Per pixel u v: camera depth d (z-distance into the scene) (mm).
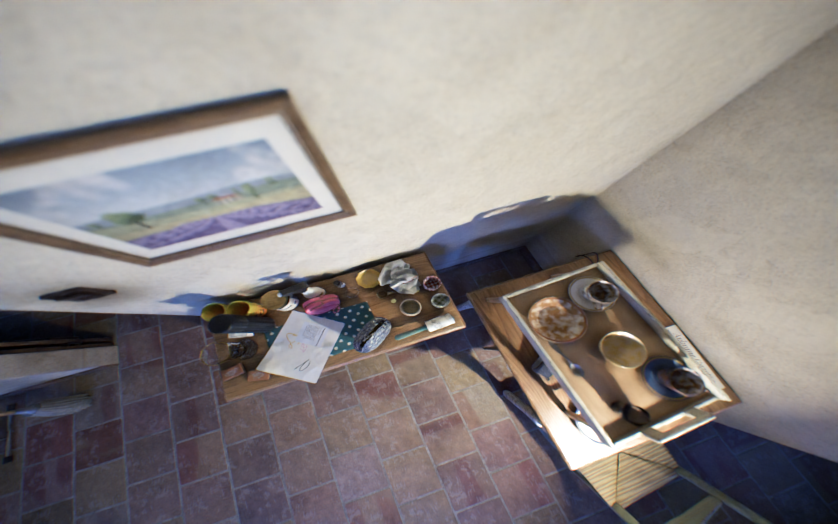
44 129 264
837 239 578
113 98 256
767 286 725
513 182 734
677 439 1484
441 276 1855
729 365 918
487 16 285
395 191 589
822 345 677
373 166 479
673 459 1091
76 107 254
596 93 466
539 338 768
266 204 488
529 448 1467
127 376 1608
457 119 425
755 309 774
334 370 1622
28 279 501
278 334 989
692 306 943
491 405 1549
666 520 1350
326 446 1472
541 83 403
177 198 406
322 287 1062
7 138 262
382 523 1345
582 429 870
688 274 905
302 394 1571
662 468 1082
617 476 1088
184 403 1553
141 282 653
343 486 1403
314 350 967
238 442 1480
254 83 281
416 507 1370
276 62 268
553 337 756
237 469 1431
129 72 240
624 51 391
